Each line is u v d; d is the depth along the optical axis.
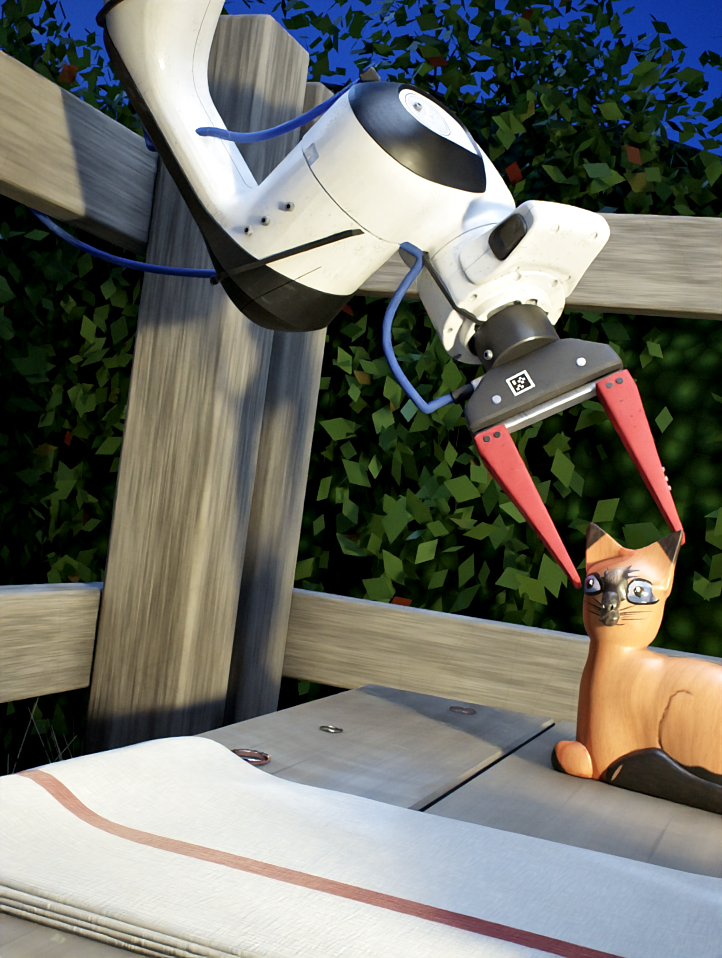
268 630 1.167
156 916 0.382
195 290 1.033
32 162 0.898
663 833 0.611
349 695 0.903
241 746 0.683
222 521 1.050
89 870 0.417
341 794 0.577
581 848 0.542
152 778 0.526
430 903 0.437
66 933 0.383
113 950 0.374
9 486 2.165
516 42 2.308
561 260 0.793
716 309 1.084
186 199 0.847
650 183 1.943
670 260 1.101
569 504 1.922
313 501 2.132
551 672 1.120
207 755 0.585
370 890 0.442
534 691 1.125
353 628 1.191
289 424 1.155
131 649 1.038
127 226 1.025
